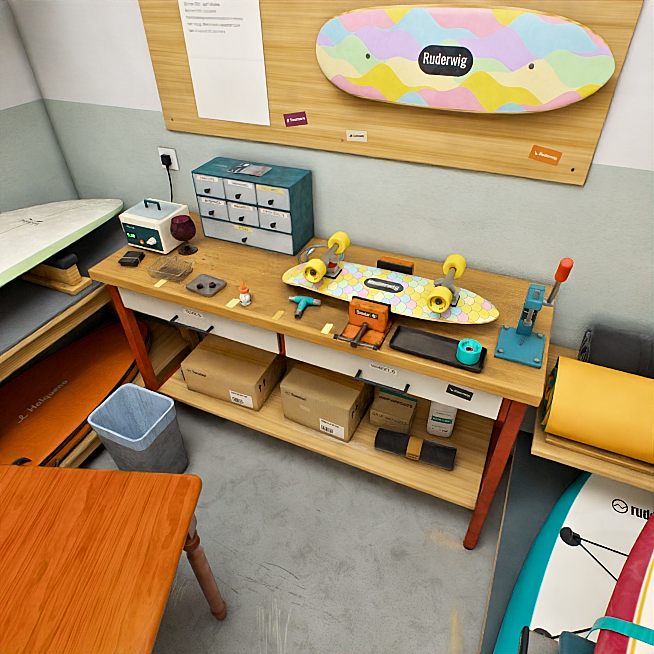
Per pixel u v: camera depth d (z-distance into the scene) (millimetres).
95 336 2352
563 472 1687
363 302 1315
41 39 1814
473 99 1245
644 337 1413
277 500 1927
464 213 1519
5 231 1677
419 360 1261
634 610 766
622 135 1217
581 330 1587
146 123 1841
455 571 1694
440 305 1245
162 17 1540
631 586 796
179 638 1540
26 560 1005
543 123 1265
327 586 1662
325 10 1325
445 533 1805
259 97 1562
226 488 1974
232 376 1917
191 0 1465
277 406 1997
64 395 2041
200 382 2009
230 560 1739
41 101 1995
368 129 1475
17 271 1486
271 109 1572
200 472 2037
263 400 1992
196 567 1314
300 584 1668
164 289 1547
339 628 1557
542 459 1732
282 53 1447
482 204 1477
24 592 954
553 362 1589
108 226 2134
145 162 1963
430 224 1591
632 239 1353
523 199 1416
